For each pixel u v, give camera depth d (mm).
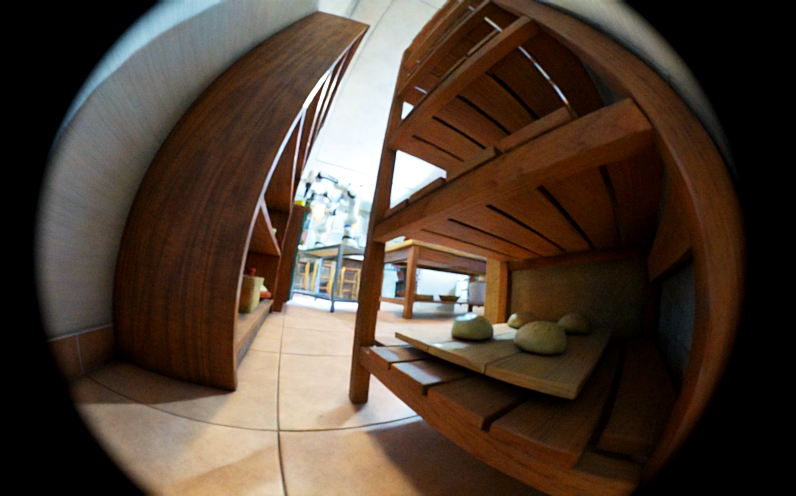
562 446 56
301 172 1312
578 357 156
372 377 492
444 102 299
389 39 1322
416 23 1084
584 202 196
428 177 4290
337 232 5966
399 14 983
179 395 169
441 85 278
